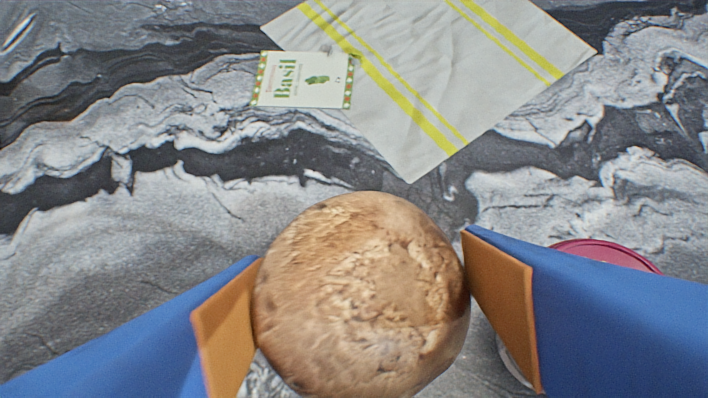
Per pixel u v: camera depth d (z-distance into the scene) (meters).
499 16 0.566
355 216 0.094
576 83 0.517
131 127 0.526
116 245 0.463
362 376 0.081
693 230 0.435
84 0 0.625
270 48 0.565
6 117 0.544
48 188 0.497
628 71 0.520
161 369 0.055
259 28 0.581
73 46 0.588
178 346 0.060
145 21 0.599
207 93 0.541
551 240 0.439
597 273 0.053
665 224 0.439
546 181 0.466
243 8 0.598
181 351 0.061
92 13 0.613
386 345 0.082
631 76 0.517
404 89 0.525
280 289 0.086
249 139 0.509
